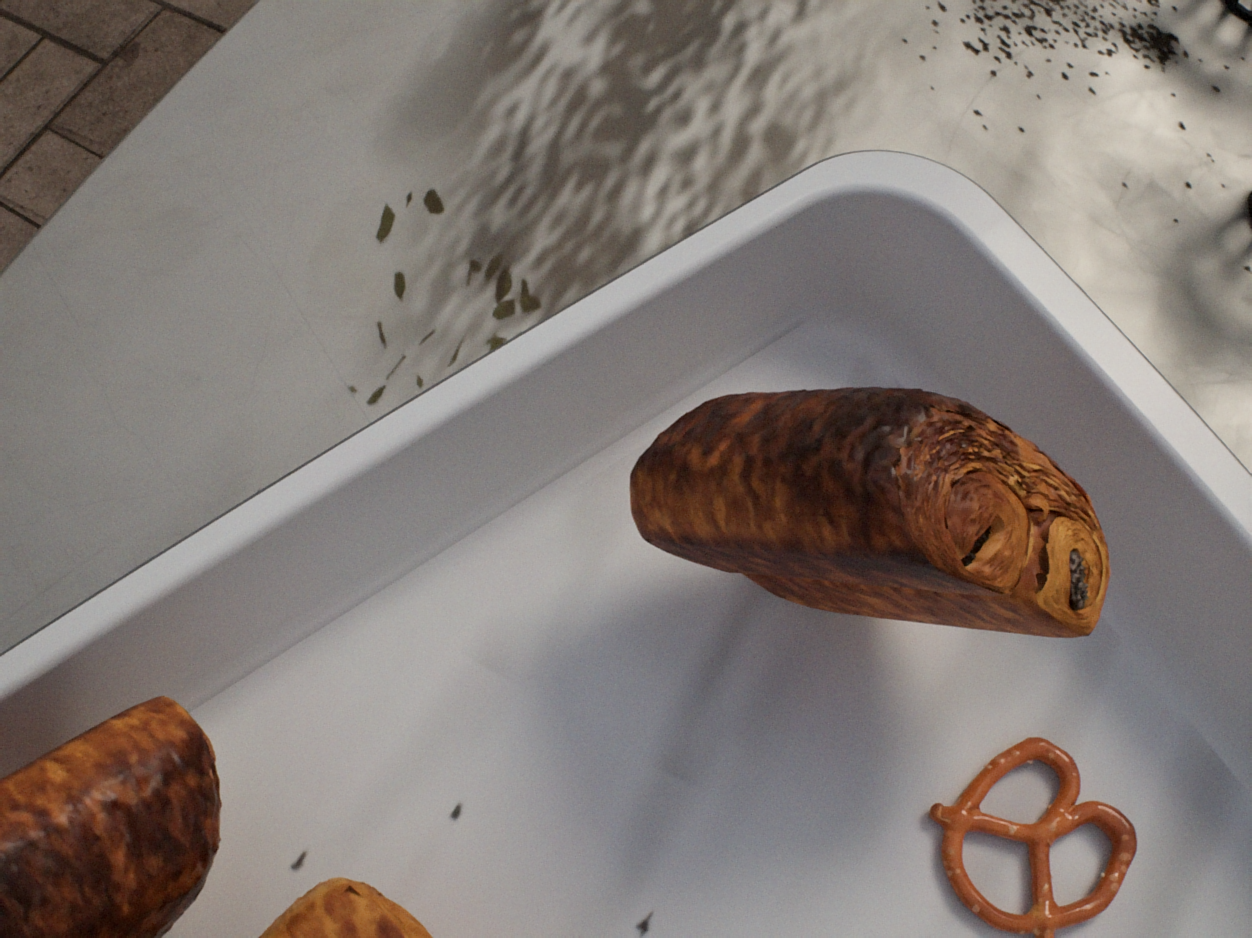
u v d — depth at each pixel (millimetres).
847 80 427
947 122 421
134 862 241
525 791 324
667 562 351
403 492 322
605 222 397
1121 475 330
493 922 309
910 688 339
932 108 423
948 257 348
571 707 334
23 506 351
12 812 229
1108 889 311
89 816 236
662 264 332
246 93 416
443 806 321
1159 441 317
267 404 368
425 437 312
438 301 384
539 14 433
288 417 366
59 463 357
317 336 378
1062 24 443
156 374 371
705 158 410
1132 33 445
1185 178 417
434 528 342
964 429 260
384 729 329
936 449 251
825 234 357
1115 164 418
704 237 336
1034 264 337
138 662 302
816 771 329
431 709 332
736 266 343
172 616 298
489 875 314
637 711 334
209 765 261
